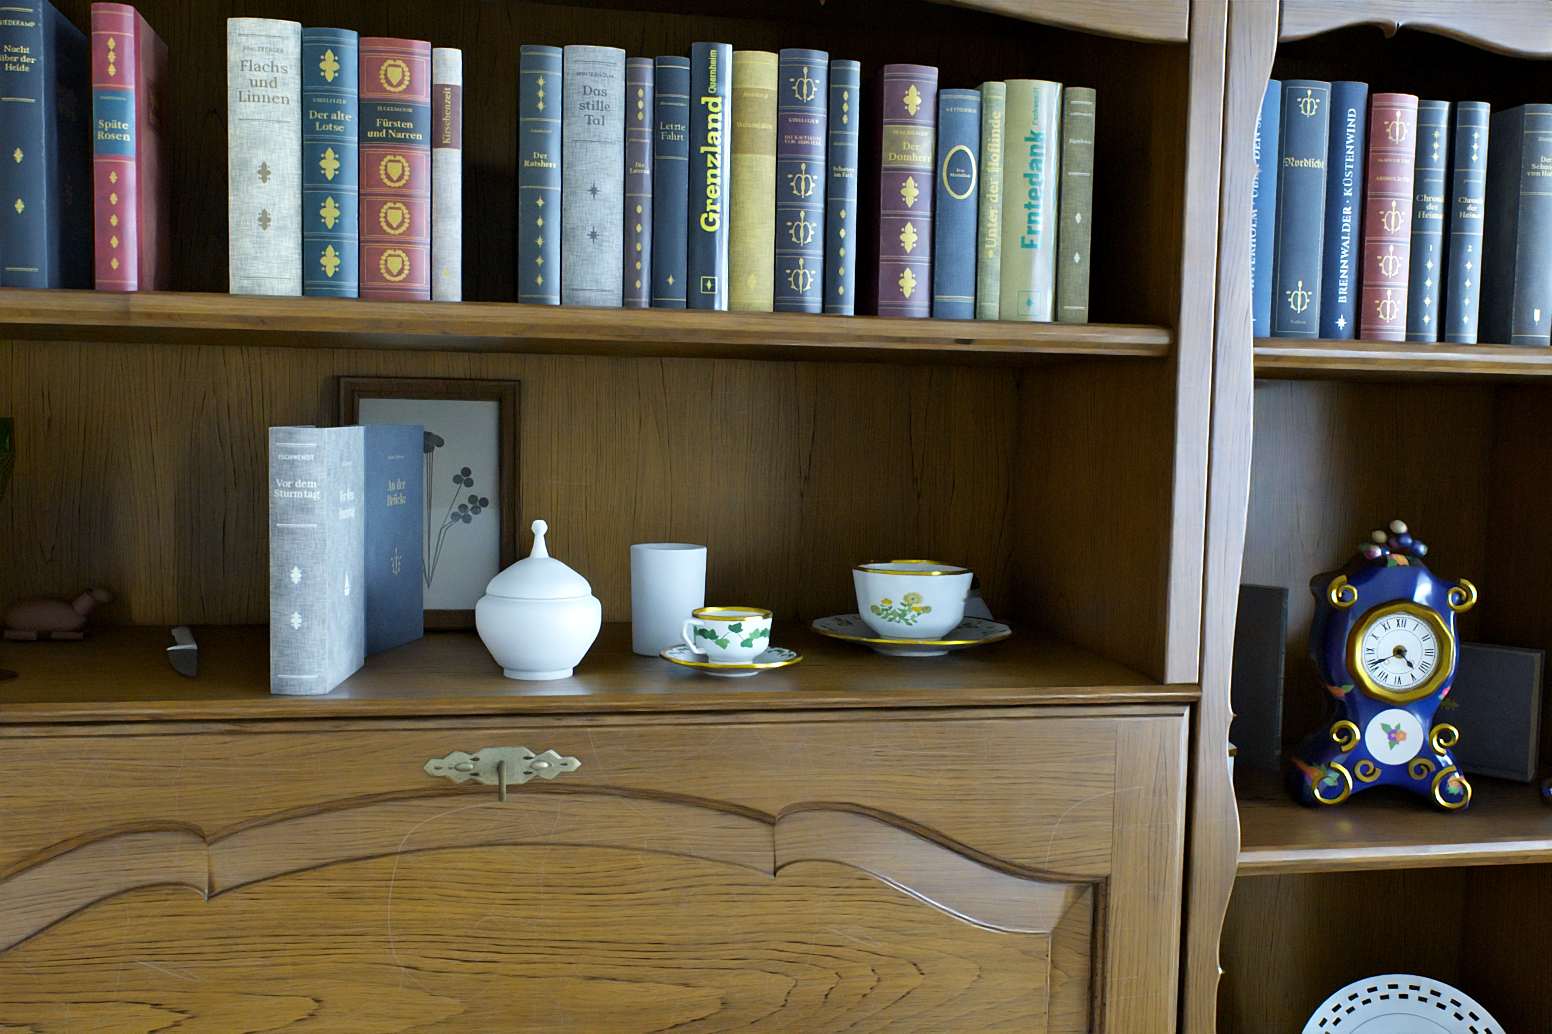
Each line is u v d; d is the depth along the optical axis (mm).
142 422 1426
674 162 1158
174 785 1086
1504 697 1521
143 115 1118
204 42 1408
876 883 1195
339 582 1154
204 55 1409
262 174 1104
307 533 1105
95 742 1073
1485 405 1694
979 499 1590
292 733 1100
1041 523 1525
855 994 1199
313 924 1114
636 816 1161
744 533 1545
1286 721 1680
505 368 1486
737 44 1502
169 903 1093
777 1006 1188
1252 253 1254
